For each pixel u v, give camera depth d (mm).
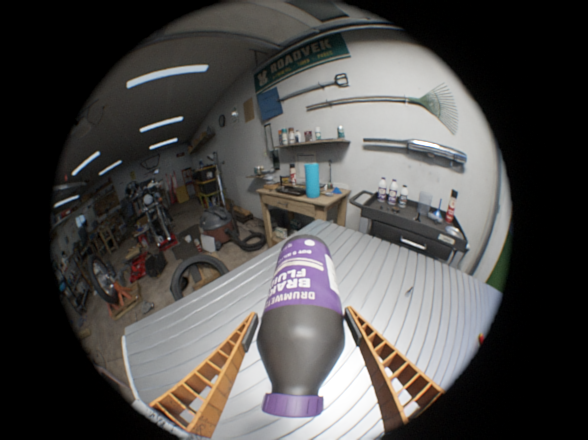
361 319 68
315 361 51
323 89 936
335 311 78
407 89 413
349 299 413
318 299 81
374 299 385
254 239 2214
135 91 555
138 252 1689
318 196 1131
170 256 1991
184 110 2157
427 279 361
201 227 1917
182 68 719
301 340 58
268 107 1459
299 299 82
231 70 1261
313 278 98
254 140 2021
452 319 155
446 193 568
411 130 609
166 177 5005
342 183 1326
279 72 1093
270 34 416
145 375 118
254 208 2843
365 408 85
